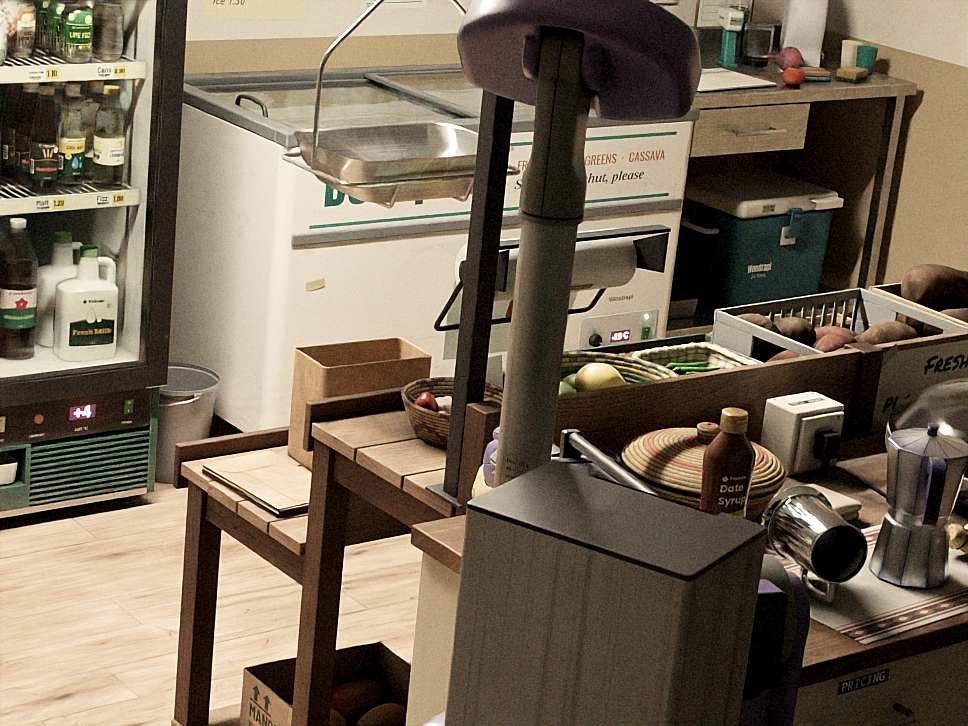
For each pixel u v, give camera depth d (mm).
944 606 2804
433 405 3245
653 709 1819
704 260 6264
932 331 3802
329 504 3296
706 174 6643
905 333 3629
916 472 2801
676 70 1921
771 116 5960
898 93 6226
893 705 2753
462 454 2996
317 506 3308
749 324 3581
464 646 1912
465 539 1886
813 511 2763
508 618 1880
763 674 2075
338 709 3738
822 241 6375
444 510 3037
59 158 4690
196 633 3671
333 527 3315
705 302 6287
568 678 1859
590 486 1941
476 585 1891
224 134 5058
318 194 4948
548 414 2046
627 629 1816
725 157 6670
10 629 4317
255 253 5013
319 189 4945
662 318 5748
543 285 1999
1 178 5087
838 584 2838
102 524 4851
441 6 5840
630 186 5528
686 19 6393
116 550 4727
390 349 3751
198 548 3618
